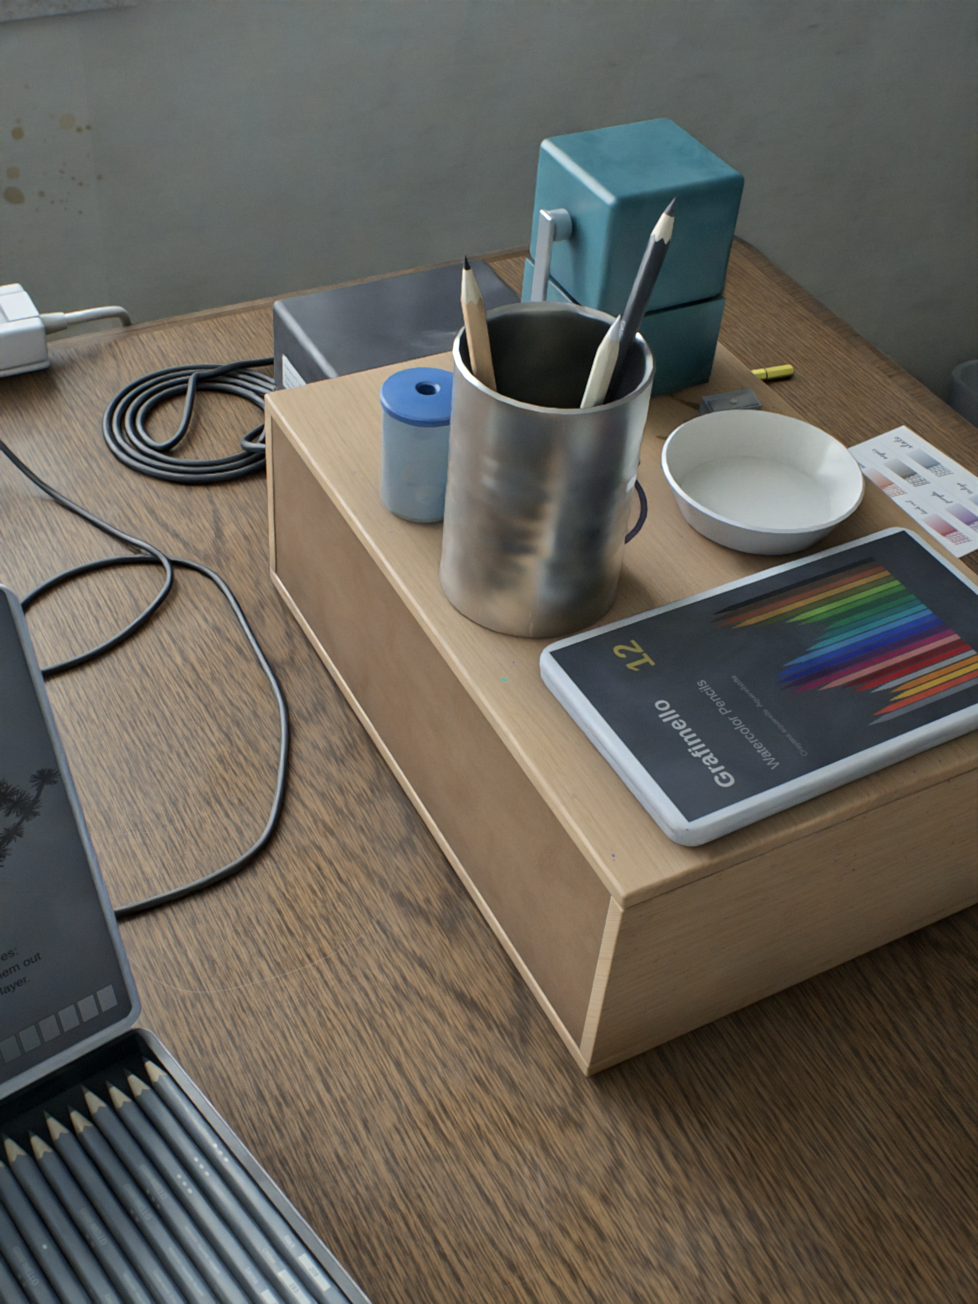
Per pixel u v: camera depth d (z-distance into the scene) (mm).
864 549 661
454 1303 546
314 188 1404
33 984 565
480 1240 564
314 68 1328
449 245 1517
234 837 692
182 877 674
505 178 1497
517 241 1554
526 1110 603
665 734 572
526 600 610
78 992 578
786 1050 631
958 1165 599
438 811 683
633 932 551
